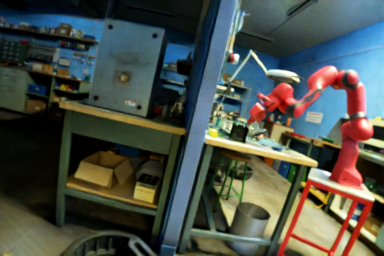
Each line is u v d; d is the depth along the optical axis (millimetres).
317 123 3745
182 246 1239
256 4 3301
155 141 1119
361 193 1006
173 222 1083
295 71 4952
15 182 1494
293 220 1187
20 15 3618
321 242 1667
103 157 1520
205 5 3268
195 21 4808
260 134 1538
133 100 1169
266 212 1469
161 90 2365
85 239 970
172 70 5845
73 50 3784
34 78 3610
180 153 1175
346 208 2152
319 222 2070
